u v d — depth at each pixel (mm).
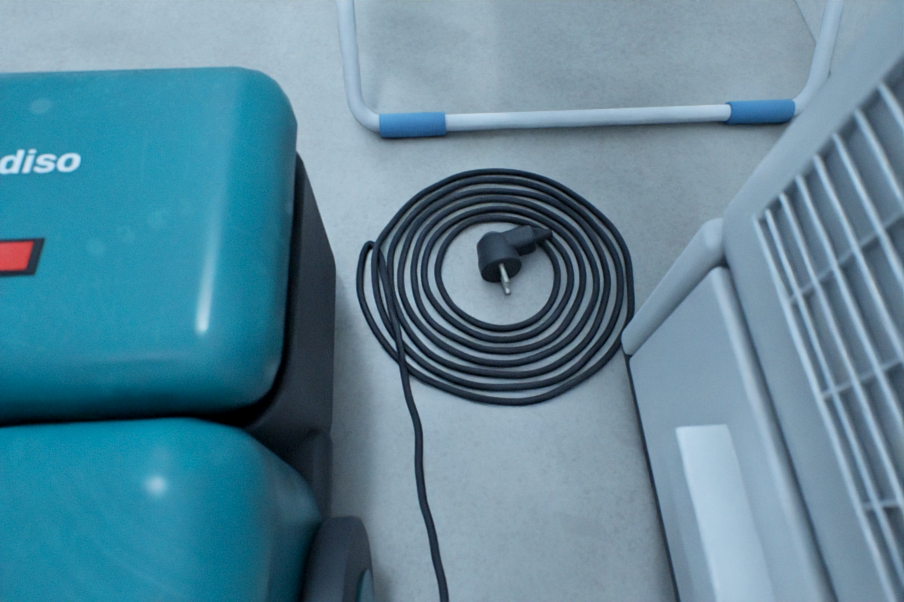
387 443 431
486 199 526
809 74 564
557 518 409
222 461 216
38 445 212
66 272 248
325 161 550
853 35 579
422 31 633
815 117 209
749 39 635
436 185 532
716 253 293
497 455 429
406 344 461
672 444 291
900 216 168
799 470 230
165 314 240
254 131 291
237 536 208
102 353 235
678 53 624
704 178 548
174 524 198
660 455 367
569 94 594
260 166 285
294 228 337
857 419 195
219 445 221
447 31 634
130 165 274
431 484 418
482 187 539
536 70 609
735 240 265
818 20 627
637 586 391
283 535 243
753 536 263
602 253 501
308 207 360
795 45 632
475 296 488
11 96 292
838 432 200
